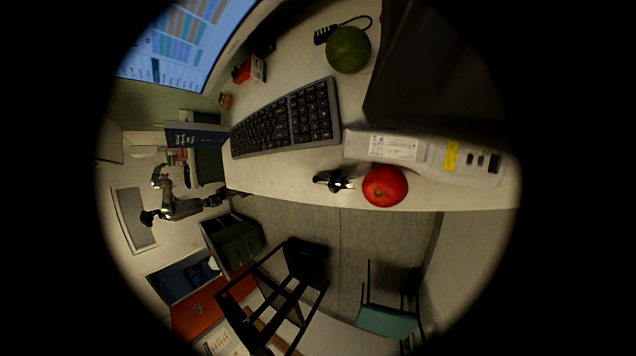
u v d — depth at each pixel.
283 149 0.251
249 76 0.313
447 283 0.286
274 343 0.740
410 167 0.115
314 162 0.228
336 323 1.006
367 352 0.542
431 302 0.333
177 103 0.457
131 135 0.497
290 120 0.227
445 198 0.111
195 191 1.704
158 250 0.973
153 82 0.162
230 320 0.362
